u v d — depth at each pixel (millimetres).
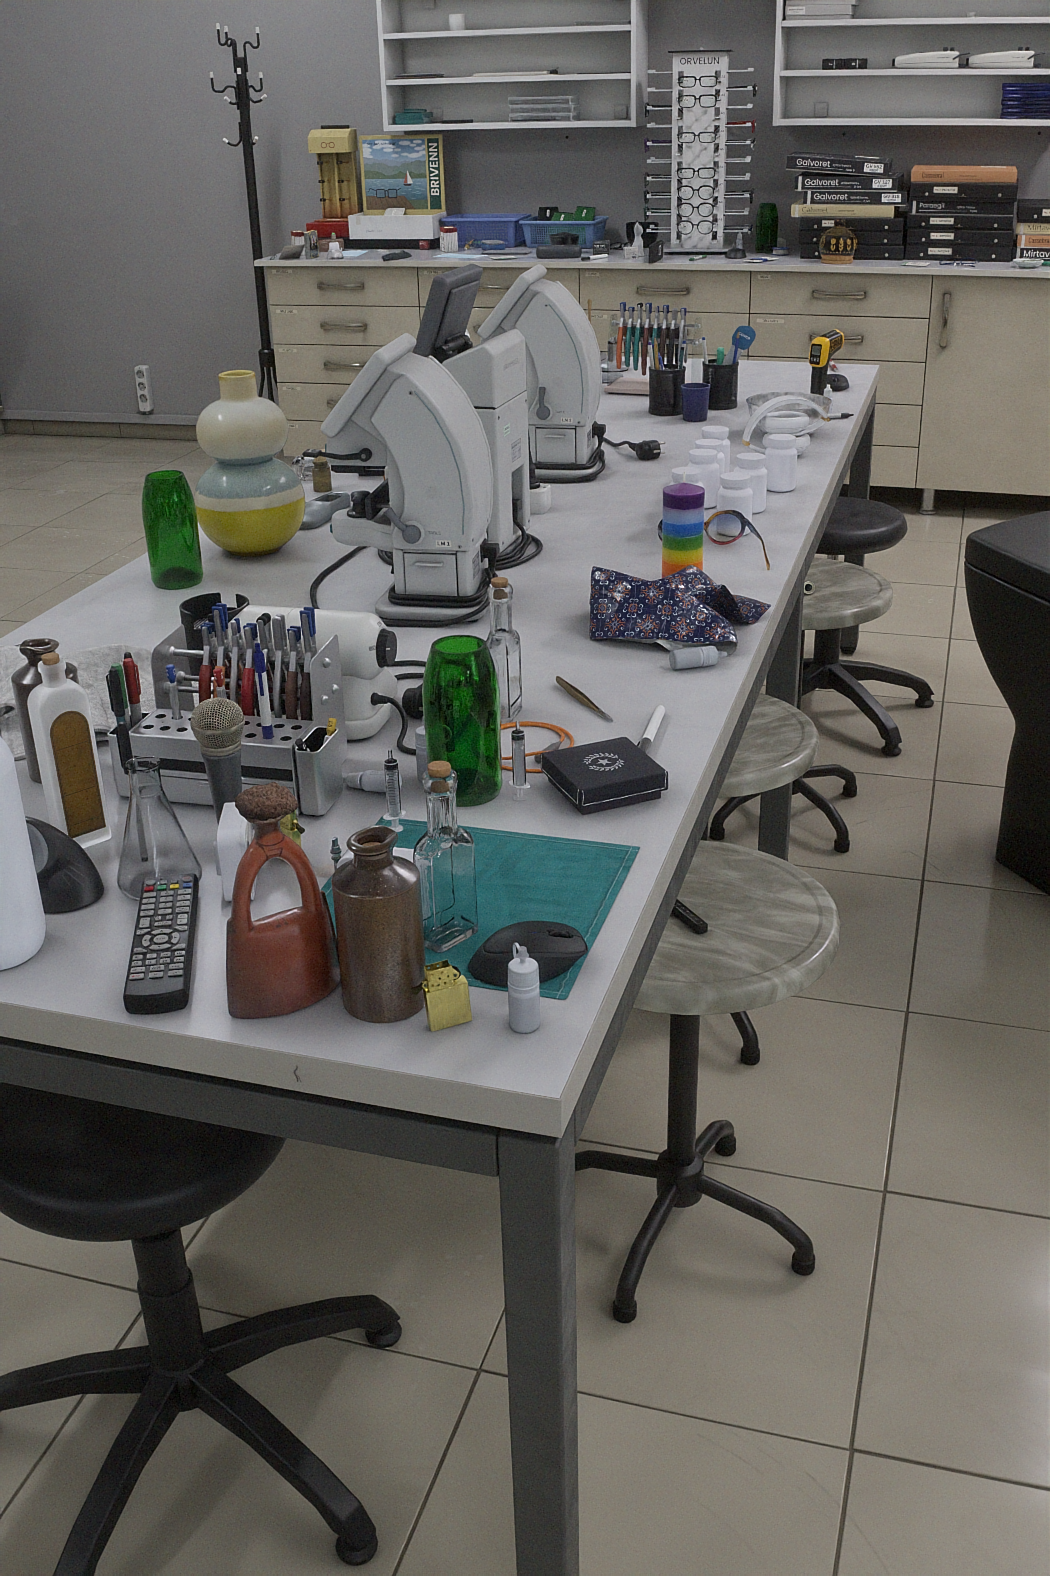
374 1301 1831
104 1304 1921
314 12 5530
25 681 1548
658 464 2788
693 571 2048
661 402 3156
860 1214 2040
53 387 6563
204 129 5852
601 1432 1722
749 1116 2239
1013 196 4743
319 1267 1976
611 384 3414
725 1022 2460
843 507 3422
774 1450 1691
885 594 2825
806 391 3373
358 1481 1668
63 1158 1427
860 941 2672
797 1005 2498
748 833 3055
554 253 5140
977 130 5056
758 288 4934
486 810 1515
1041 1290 1899
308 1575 1559
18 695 1558
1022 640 2641
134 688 1536
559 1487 1289
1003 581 2648
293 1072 1157
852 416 3127
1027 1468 1653
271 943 1170
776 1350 1826
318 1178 2137
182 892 1336
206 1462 1695
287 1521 1621
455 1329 1872
